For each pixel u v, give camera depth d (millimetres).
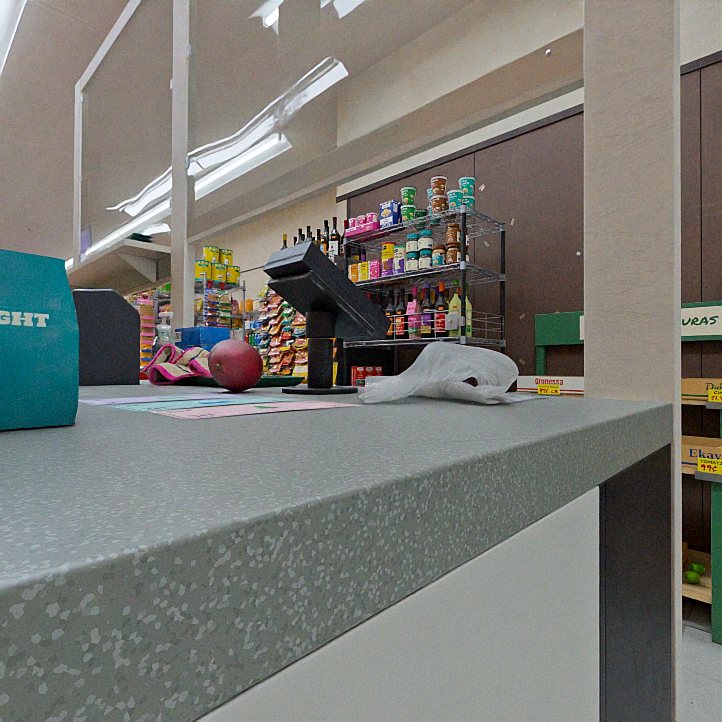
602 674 287
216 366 555
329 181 854
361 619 129
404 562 144
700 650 1579
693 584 1769
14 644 72
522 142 2762
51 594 76
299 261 525
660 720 405
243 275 7797
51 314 248
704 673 1460
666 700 424
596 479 280
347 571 126
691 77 2173
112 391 591
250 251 7649
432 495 155
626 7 497
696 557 2022
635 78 490
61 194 6451
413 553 147
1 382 232
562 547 239
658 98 475
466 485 171
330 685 121
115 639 83
